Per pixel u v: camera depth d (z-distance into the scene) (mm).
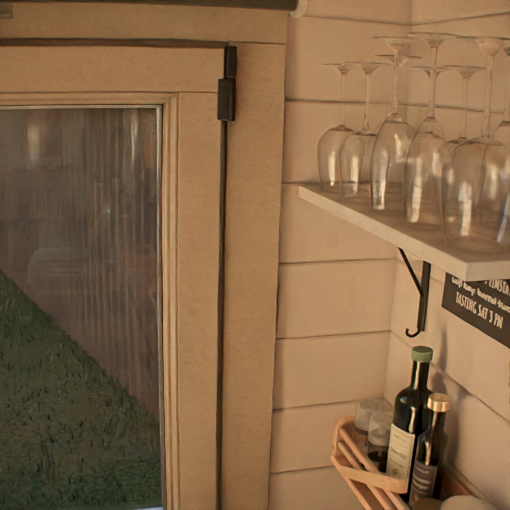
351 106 1145
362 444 1205
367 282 1235
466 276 657
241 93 1073
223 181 1108
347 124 1151
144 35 1011
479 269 659
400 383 1236
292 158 1141
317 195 1059
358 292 1236
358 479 1103
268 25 1056
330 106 1135
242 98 1075
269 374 1209
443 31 1033
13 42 969
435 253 712
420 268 1150
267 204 1130
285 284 1194
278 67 1078
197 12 1023
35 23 964
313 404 1271
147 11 1003
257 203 1125
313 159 1151
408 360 1203
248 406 1214
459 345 1032
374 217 875
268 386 1214
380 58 1136
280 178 1125
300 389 1254
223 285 1147
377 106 1157
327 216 1183
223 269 1142
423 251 737
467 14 963
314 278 1206
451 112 1029
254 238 1139
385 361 1287
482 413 971
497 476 930
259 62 1068
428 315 1127
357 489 1127
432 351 1035
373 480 1058
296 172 1149
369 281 1236
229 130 1083
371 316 1255
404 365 1219
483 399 966
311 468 1311
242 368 1192
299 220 1171
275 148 1110
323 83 1121
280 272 1186
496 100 909
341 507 1351
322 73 1117
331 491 1334
